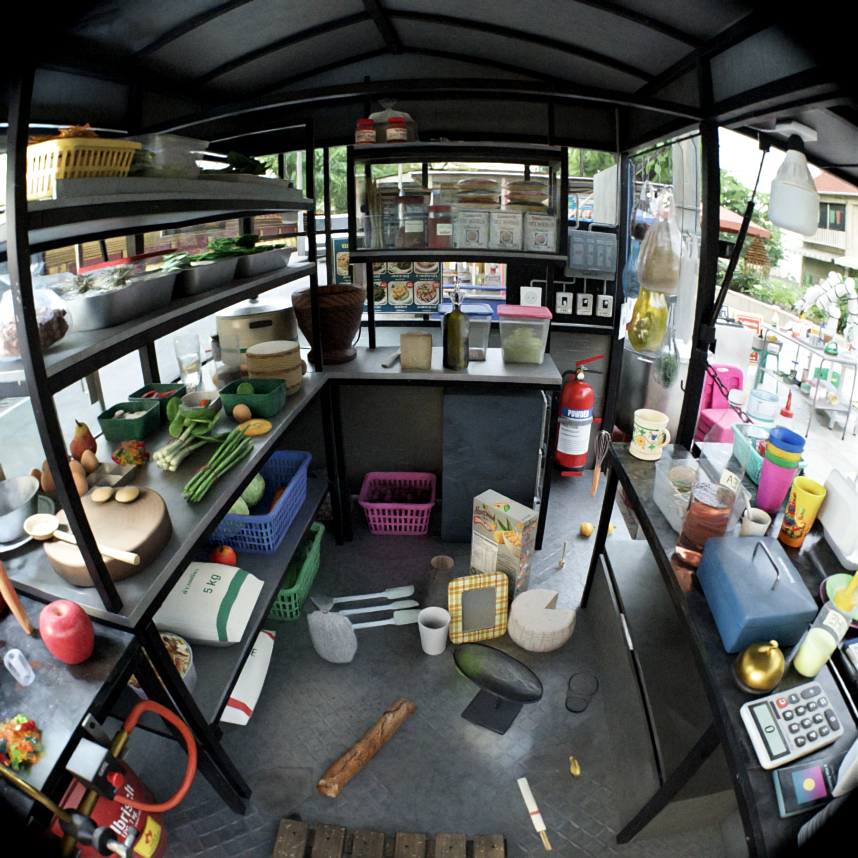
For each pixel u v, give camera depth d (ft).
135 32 2.561
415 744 3.318
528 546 4.517
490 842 2.424
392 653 4.221
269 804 2.723
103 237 3.202
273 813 2.655
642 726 2.627
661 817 2.109
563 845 2.403
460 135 5.440
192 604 3.071
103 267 2.921
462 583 4.158
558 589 4.956
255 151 5.696
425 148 4.014
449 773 3.064
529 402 4.945
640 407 7.242
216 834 2.400
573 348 6.591
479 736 3.374
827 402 11.023
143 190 1.881
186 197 2.170
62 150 1.332
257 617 3.424
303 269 4.144
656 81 3.630
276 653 4.158
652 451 3.715
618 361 6.505
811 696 1.467
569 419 6.479
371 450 6.388
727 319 11.749
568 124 5.276
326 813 2.708
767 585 1.936
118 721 2.654
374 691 3.813
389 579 5.179
